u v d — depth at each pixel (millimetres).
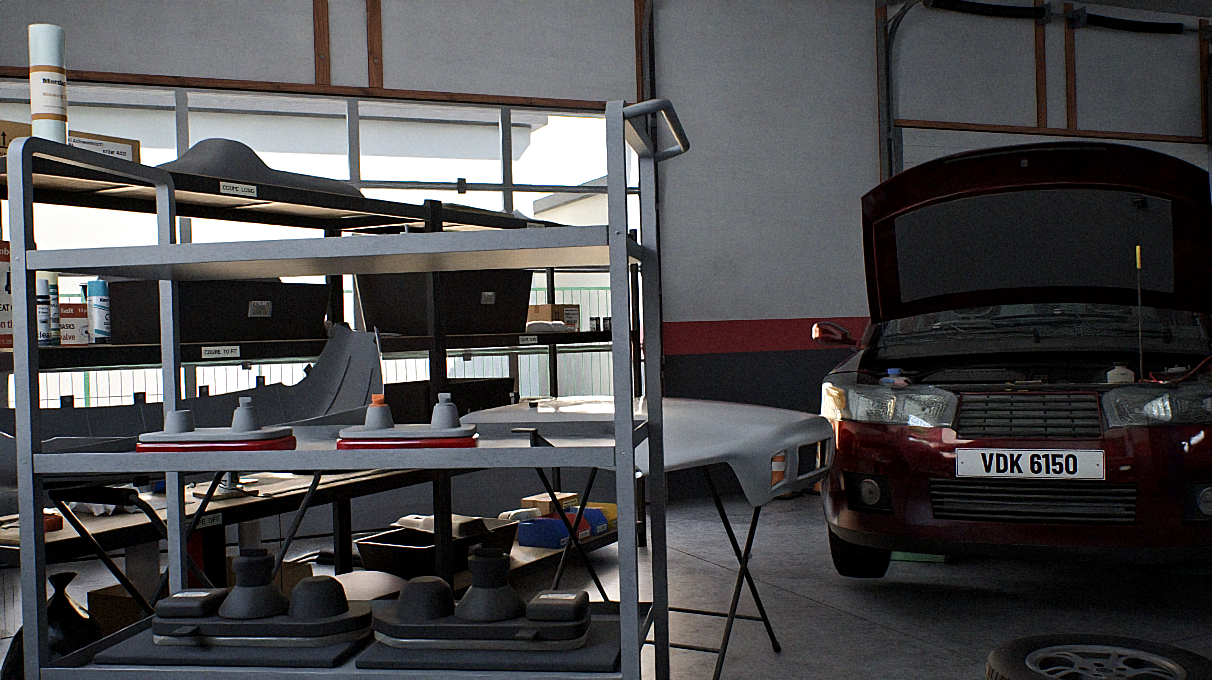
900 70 8929
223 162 3930
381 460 1975
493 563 2185
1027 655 3463
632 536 1909
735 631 4564
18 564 3120
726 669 4060
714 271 8245
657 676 2419
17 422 2080
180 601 2263
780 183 8476
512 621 2159
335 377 4032
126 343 3766
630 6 7984
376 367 4001
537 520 5875
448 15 7450
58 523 3330
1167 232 4665
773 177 8452
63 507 3093
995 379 4838
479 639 2221
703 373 8203
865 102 8792
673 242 8111
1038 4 9481
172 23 6764
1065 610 4736
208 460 2024
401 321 4973
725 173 8286
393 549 4978
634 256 2268
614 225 1907
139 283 3681
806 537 6537
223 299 3811
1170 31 9962
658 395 2411
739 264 8330
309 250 1991
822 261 8623
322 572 5964
